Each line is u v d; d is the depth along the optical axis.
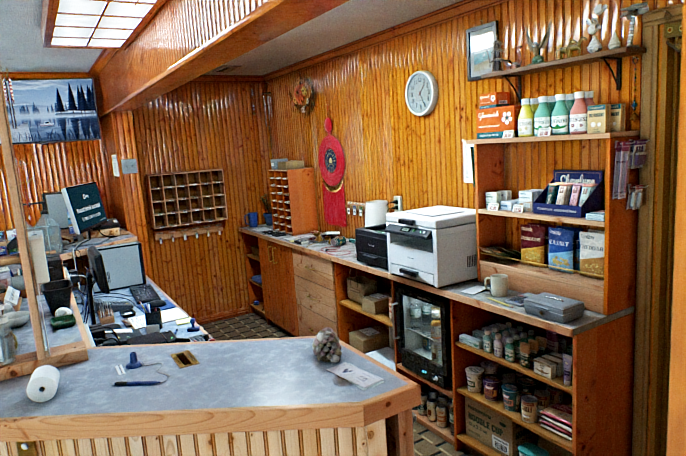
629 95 2.143
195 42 1.999
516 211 2.502
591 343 2.110
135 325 2.796
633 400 2.302
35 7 2.579
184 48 2.136
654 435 2.253
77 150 4.671
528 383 2.521
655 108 2.052
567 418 2.236
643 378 2.250
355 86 3.859
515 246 2.770
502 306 2.351
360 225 4.070
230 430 1.226
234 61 4.224
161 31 2.416
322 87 4.275
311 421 1.216
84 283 3.792
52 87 4.193
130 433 1.236
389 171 3.647
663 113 2.038
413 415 1.463
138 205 4.313
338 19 3.022
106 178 4.817
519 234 2.735
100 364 1.550
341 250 3.803
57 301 2.050
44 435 1.245
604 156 2.272
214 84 4.970
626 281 2.194
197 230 5.011
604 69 2.217
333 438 1.375
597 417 2.189
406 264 2.872
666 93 2.022
